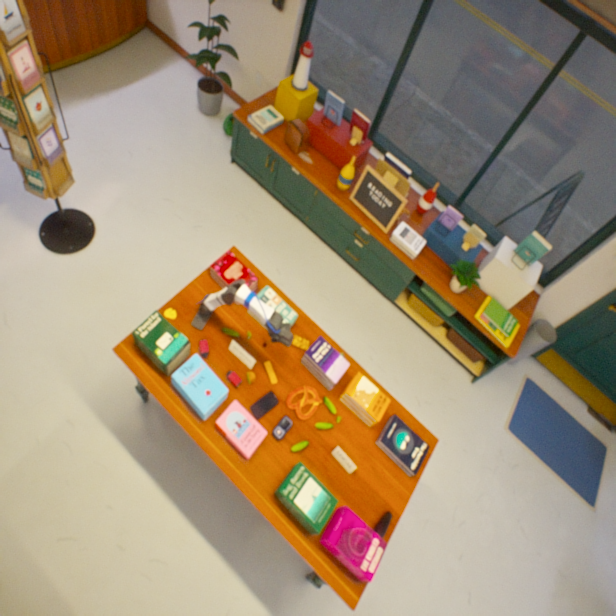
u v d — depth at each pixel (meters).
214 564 2.299
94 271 2.965
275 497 1.844
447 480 2.884
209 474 2.517
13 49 1.903
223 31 3.853
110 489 2.344
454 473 2.923
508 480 3.002
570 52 2.344
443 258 3.126
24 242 2.934
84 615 2.049
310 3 3.222
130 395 2.621
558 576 2.752
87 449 2.411
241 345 2.157
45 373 2.552
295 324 2.300
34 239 2.965
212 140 3.916
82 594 2.087
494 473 3.001
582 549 2.888
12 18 1.824
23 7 1.862
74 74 3.882
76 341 2.695
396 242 3.071
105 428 2.491
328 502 1.780
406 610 2.428
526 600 2.626
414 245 3.038
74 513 2.245
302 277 3.410
